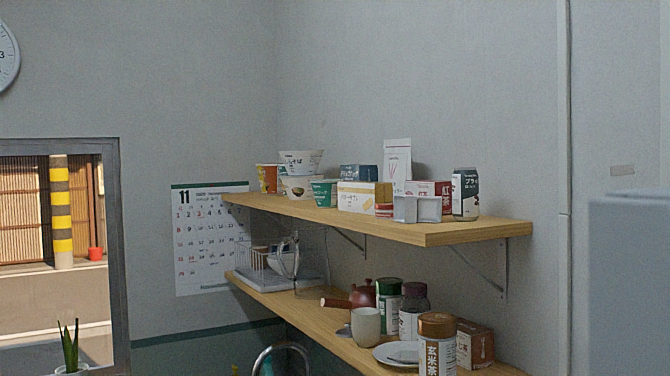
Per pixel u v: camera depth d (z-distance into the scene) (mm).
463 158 1228
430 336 1012
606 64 896
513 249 1105
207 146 2119
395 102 1461
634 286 315
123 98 1977
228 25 2137
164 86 2039
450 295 1294
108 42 1946
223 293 2169
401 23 1417
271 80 2224
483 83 1158
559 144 976
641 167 851
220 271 2157
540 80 1021
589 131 932
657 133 824
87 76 1920
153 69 2019
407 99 1411
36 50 1846
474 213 1071
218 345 2168
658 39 815
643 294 310
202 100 2104
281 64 2174
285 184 1692
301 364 2142
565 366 988
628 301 318
